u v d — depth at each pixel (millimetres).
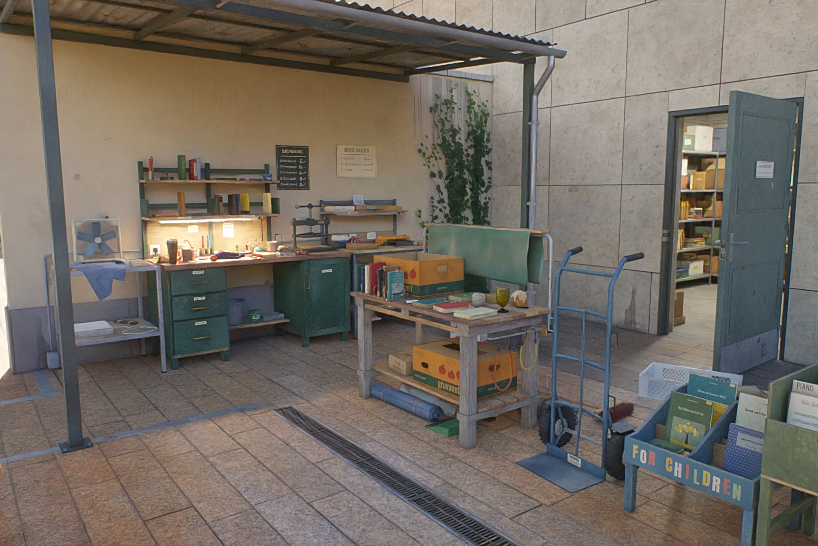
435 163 7220
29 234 4862
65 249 3357
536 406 3748
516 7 7195
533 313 3554
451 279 4092
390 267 3962
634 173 6145
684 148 8550
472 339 3367
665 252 5963
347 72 6356
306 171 6227
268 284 6098
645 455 2656
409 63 6450
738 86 5281
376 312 6914
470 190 7550
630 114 6126
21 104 4741
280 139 6036
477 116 7485
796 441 2179
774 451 2242
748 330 4785
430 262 3961
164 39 5307
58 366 4966
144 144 5299
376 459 3327
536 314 3571
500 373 3660
